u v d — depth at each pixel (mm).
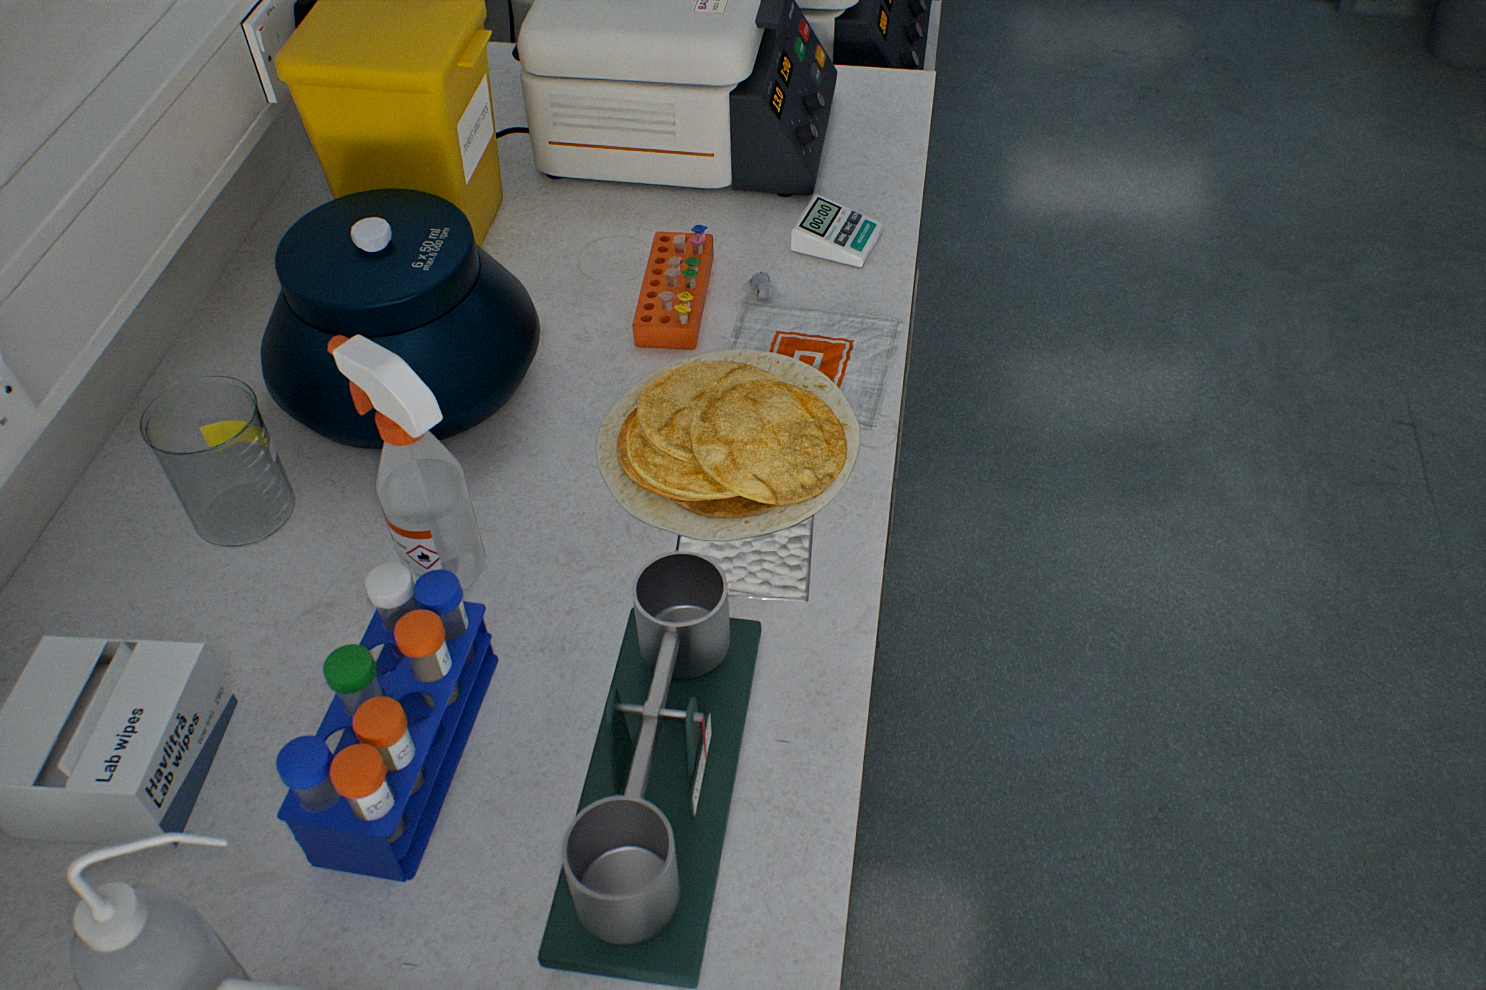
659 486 1150
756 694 1016
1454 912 1817
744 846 928
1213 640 2135
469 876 916
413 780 888
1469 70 3328
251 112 1305
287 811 873
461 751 979
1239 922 1810
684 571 986
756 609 1072
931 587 2217
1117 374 2575
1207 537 2285
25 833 935
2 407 976
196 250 1335
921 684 2083
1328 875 1856
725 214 1449
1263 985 1751
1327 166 3051
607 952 855
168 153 1171
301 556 1118
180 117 1184
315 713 1010
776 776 966
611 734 889
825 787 960
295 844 935
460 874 917
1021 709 2049
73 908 905
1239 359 2600
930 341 2651
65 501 1165
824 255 1383
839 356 1282
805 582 1091
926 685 2082
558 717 1004
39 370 1028
